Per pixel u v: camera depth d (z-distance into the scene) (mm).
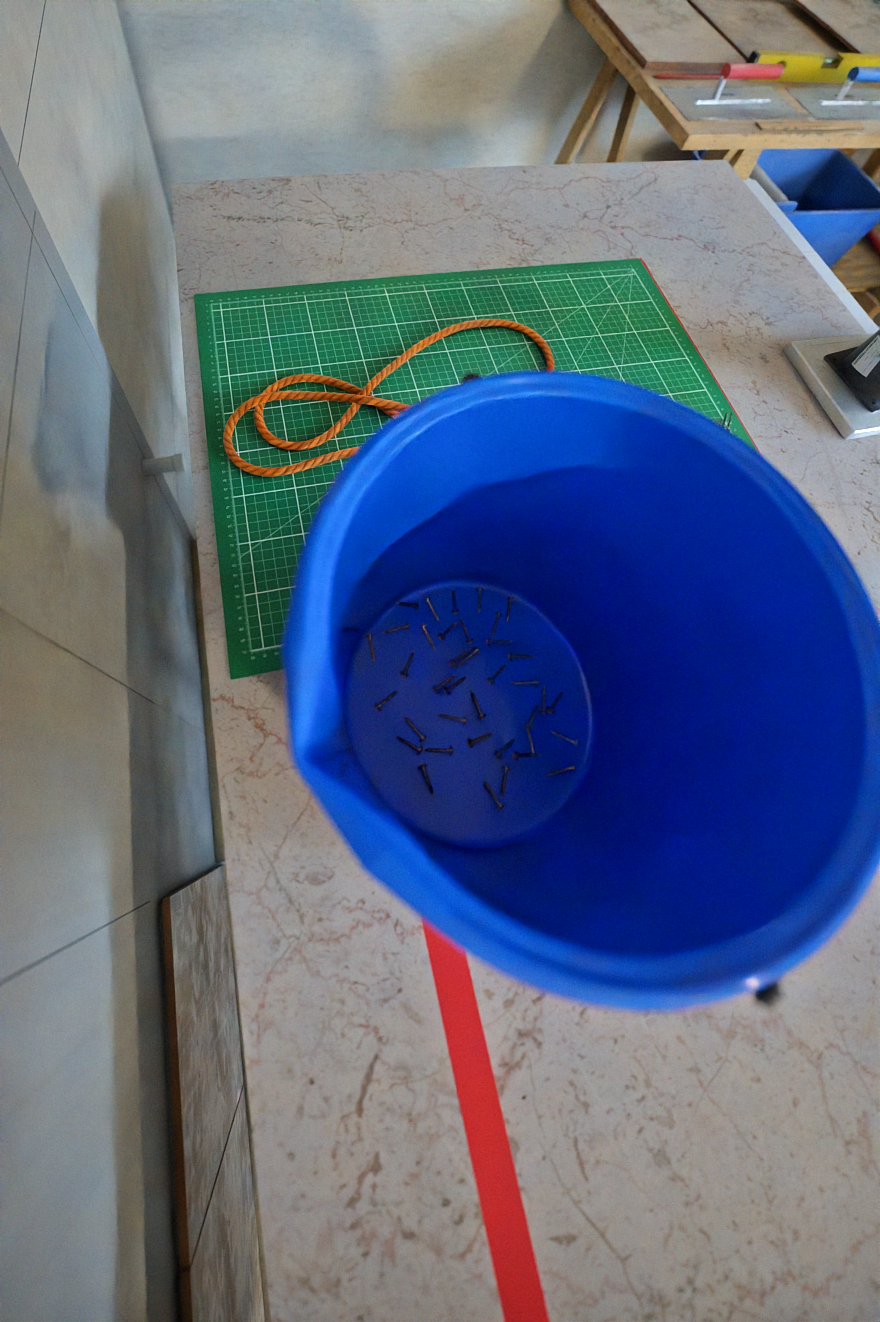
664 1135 359
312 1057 364
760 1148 360
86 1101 330
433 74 1423
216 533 533
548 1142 353
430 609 509
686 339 715
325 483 569
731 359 710
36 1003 296
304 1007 376
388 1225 329
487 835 430
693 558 348
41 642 375
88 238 711
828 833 223
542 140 1643
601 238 801
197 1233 444
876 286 1751
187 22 1219
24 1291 244
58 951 328
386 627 497
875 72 1108
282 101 1404
